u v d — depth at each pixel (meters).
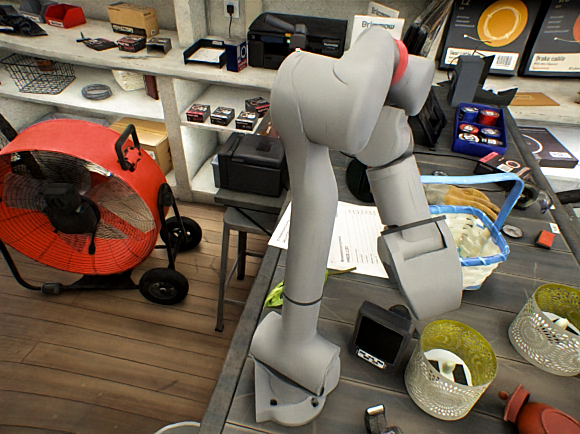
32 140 1.371
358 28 1.644
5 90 2.142
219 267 1.929
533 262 0.819
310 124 0.284
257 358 0.518
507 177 0.636
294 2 2.026
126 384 1.465
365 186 0.983
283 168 1.121
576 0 1.751
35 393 1.435
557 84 1.816
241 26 2.158
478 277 0.691
